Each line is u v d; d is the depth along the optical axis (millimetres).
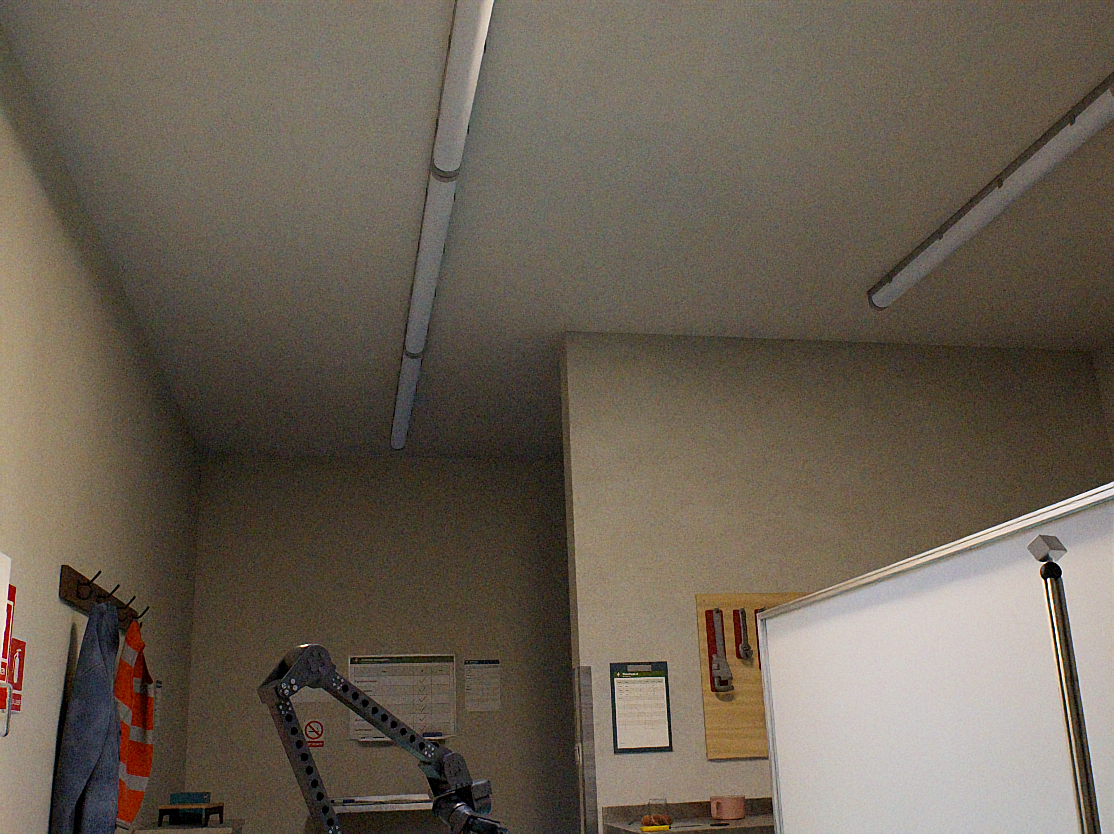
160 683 5002
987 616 1990
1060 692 1356
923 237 3889
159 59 2721
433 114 3023
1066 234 3896
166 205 3457
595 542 4403
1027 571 1867
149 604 4720
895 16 2664
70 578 3274
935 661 2176
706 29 2697
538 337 4722
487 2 2455
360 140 3138
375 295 4219
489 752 6142
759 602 4433
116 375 3978
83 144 3085
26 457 2871
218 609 6099
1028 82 2954
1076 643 1727
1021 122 3154
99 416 3718
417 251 3826
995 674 1959
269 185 3365
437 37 2691
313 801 1985
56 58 2692
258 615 6131
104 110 2926
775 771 3019
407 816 5956
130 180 3295
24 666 2853
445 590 6373
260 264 3909
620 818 4066
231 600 6127
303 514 6351
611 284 4203
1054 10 2649
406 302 4298
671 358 4715
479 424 5959
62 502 3248
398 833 5920
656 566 4421
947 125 3162
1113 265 4176
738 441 4656
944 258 3882
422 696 6154
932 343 4969
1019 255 4062
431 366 5028
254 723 5952
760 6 2616
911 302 4482
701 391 4695
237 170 3269
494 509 6576
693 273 4130
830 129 3169
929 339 4917
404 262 3943
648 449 4568
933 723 2177
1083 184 3532
